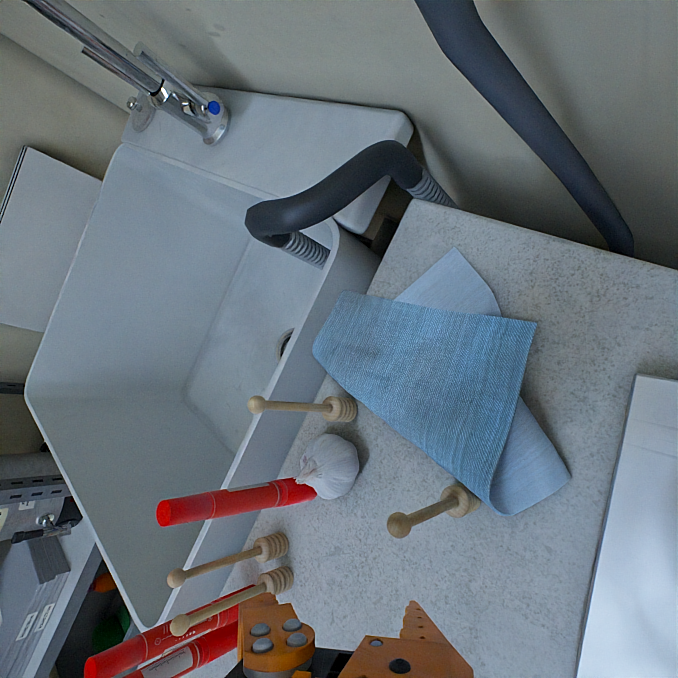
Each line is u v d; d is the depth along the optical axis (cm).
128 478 65.9
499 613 26.7
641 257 44.6
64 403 77.4
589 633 22.7
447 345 30.7
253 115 49.5
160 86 49.0
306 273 83.1
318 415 37.7
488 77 18.9
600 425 25.3
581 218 42.2
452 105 33.1
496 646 26.5
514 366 26.3
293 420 45.2
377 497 33.0
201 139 55.3
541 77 25.3
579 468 25.5
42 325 117.4
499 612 26.7
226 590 40.6
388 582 31.3
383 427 33.8
